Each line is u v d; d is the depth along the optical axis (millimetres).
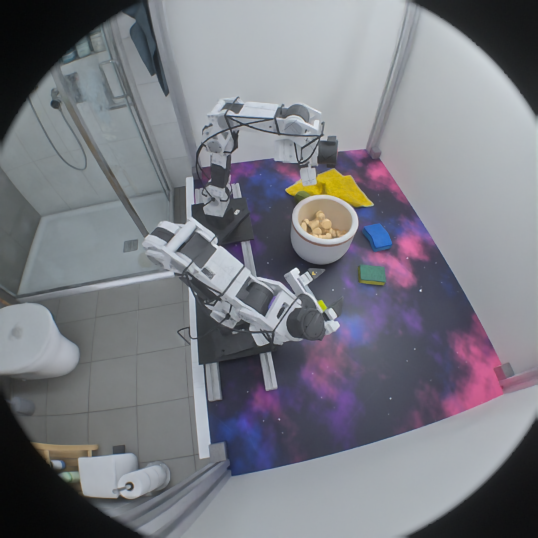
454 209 797
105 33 1050
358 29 763
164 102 1673
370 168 1132
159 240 453
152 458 1249
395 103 971
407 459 365
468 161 703
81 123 851
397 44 808
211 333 694
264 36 746
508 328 656
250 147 1092
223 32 714
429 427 572
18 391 1368
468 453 288
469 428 422
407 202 1024
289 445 595
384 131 1090
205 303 558
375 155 1153
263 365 666
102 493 941
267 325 459
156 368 1500
